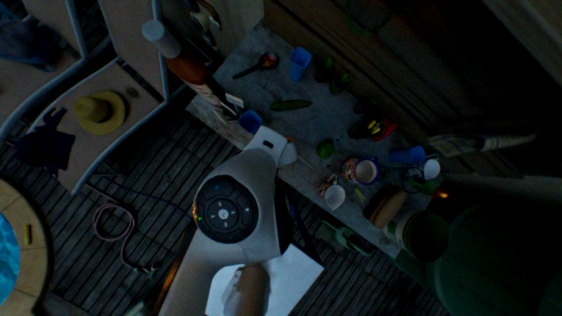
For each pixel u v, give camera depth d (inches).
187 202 49.80
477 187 24.03
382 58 13.71
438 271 19.31
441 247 17.08
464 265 16.91
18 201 42.75
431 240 18.33
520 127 9.95
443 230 17.31
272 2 15.98
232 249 6.59
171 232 49.94
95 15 46.82
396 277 58.71
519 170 14.65
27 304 42.75
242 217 4.86
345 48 15.24
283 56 19.77
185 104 49.89
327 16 13.50
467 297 16.22
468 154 16.49
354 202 20.77
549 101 8.97
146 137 48.92
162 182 48.90
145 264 47.99
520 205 21.18
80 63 36.35
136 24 27.60
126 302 47.19
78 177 35.18
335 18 13.22
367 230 20.96
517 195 20.05
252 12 22.45
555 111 9.10
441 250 16.90
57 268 44.89
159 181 48.81
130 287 47.57
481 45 8.92
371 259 57.41
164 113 49.59
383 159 21.33
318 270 21.36
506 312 13.27
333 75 19.82
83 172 34.98
